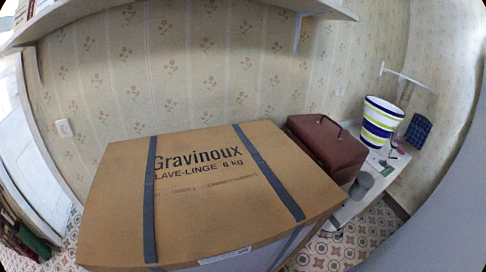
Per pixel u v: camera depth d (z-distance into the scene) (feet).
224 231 0.879
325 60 2.208
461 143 1.690
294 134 2.122
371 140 2.530
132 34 1.194
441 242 0.194
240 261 1.115
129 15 1.071
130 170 1.209
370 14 1.984
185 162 1.375
